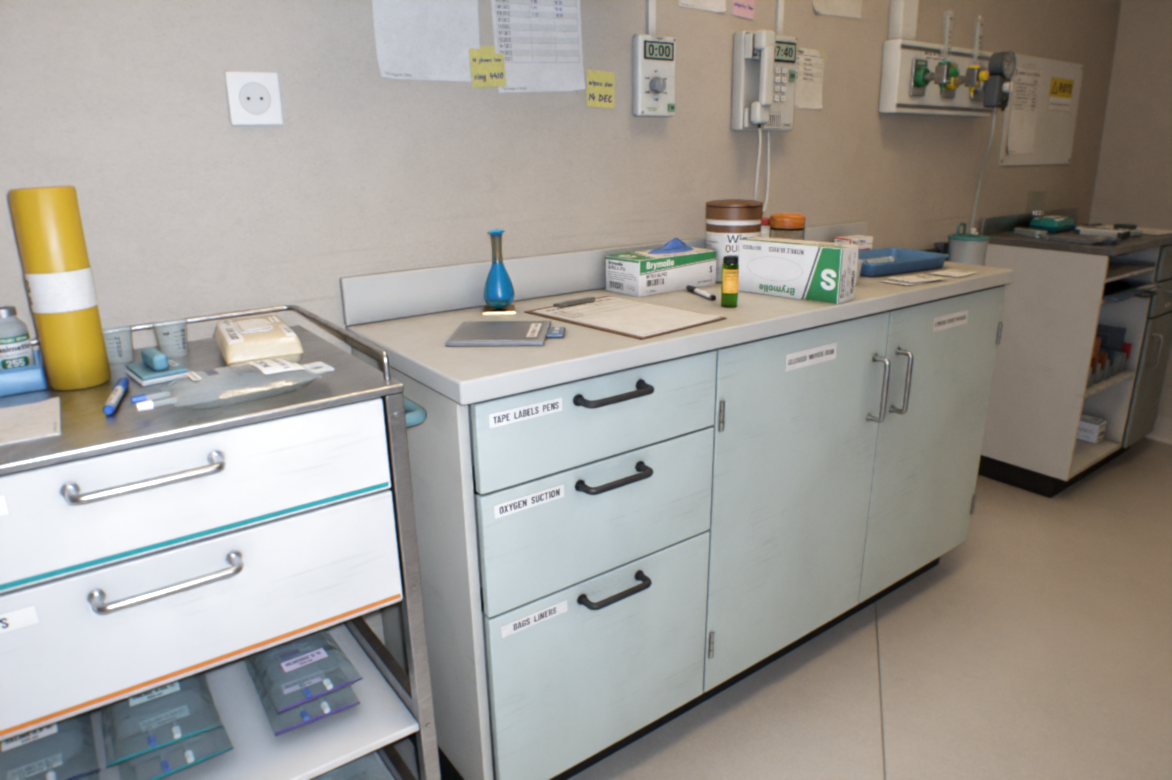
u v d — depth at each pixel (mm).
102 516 826
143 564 863
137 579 863
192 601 906
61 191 936
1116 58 3068
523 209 1604
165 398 955
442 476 1206
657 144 1772
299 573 980
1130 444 2911
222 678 1252
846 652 1904
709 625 1561
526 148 1574
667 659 1507
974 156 2595
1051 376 2602
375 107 1373
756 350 1444
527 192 1600
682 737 1638
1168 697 1699
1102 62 3024
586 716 1407
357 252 1417
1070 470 2662
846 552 1813
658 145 1774
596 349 1231
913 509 1961
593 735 1431
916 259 1902
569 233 1686
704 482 1445
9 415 894
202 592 911
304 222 1348
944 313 1824
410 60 1388
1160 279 2693
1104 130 3160
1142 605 2052
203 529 895
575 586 1312
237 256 1295
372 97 1365
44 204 924
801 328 1491
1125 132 3098
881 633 1974
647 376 1294
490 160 1532
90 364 999
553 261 1655
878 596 2117
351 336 1097
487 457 1141
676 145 1806
